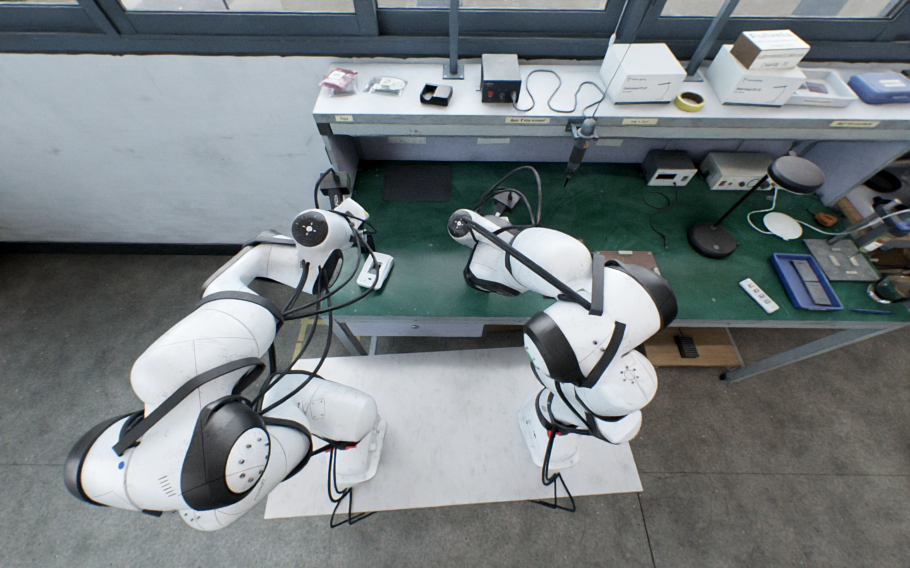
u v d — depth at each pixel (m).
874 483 1.474
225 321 0.445
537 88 1.023
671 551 1.351
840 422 1.602
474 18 1.039
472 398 1.054
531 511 1.417
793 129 0.983
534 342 0.451
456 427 1.011
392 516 1.406
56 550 1.343
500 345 1.791
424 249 1.149
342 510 0.904
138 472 0.350
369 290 0.640
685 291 1.070
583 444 0.989
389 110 0.962
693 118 0.955
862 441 1.560
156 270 2.023
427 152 1.348
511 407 1.041
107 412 1.610
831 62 1.091
